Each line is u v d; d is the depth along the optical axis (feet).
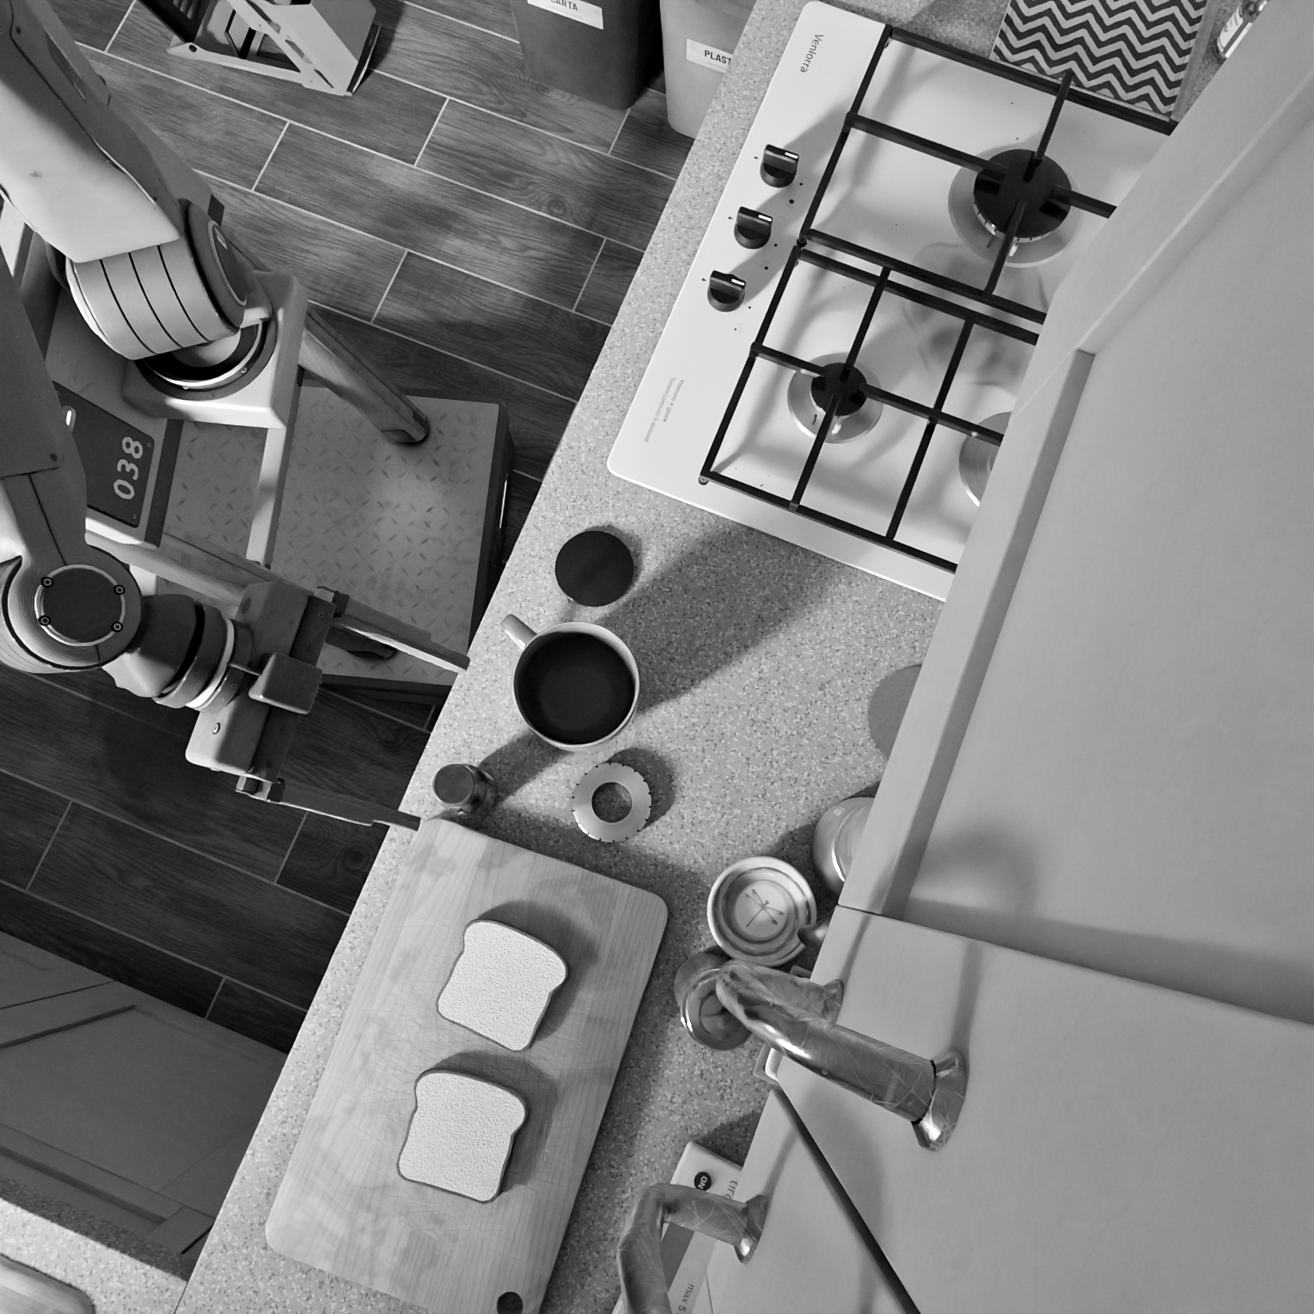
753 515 3.222
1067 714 0.842
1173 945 0.551
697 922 3.004
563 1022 2.891
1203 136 1.019
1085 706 0.810
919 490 3.243
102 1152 3.541
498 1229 2.789
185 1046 4.933
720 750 3.099
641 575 3.199
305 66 6.603
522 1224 2.792
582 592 3.167
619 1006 2.901
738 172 3.447
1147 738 0.679
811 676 3.144
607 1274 2.825
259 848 5.925
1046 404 1.248
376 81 6.875
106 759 6.012
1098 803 0.715
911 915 1.059
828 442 3.268
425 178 6.744
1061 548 1.043
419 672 5.489
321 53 6.483
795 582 3.200
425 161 6.767
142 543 3.631
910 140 3.320
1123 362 1.084
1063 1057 0.565
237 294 3.169
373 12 6.681
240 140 6.782
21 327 1.878
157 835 5.937
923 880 1.066
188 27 6.773
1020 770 0.902
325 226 6.671
